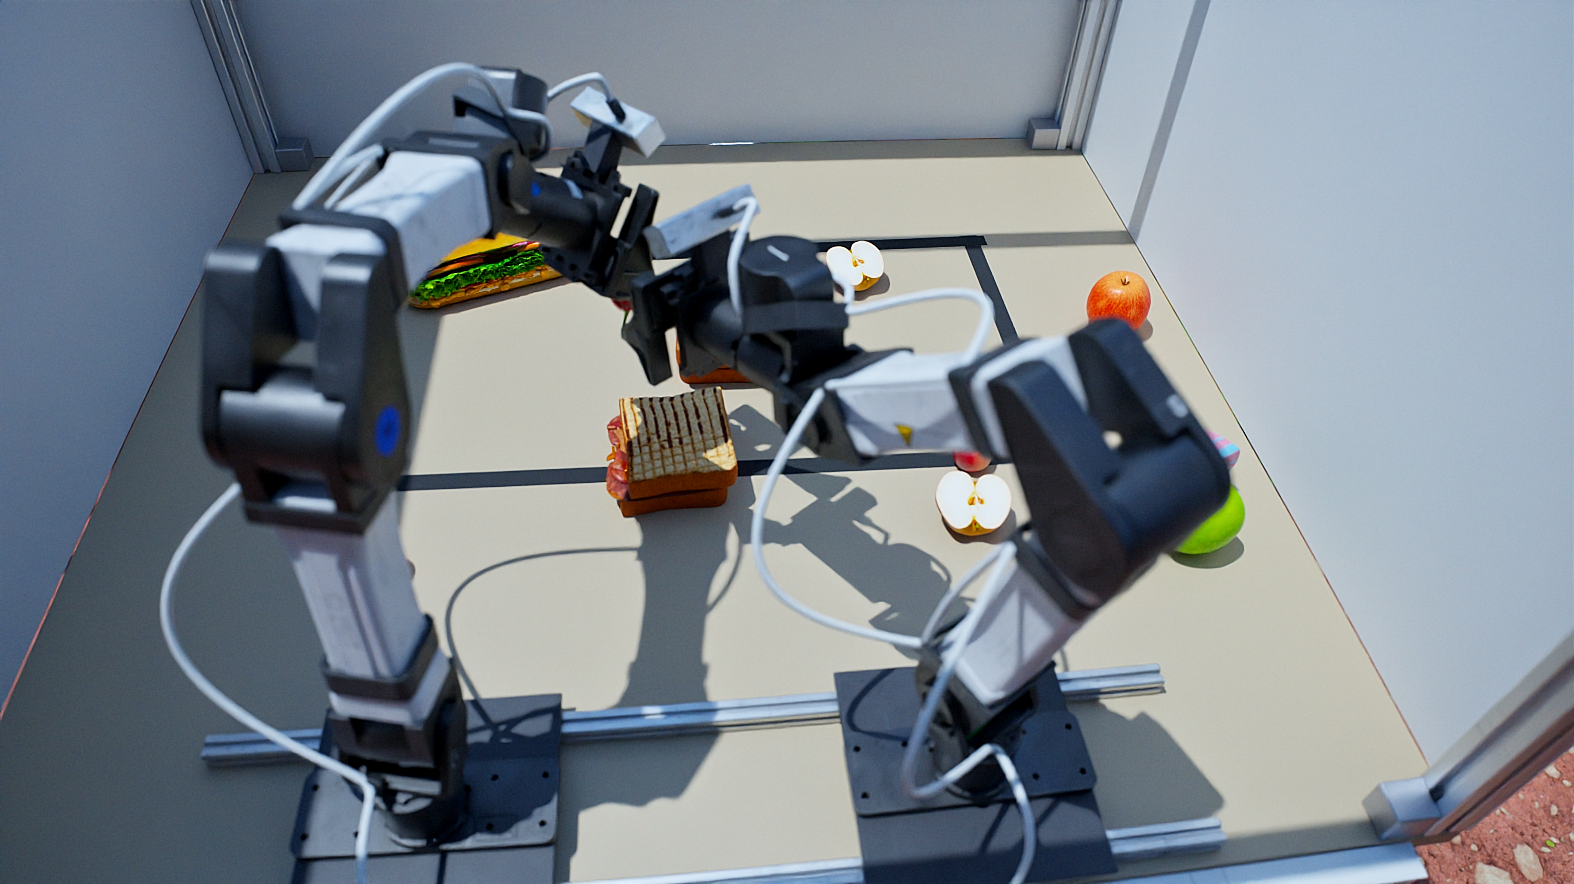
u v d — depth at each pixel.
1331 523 0.990
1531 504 0.739
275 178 1.431
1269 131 1.057
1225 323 1.172
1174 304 1.294
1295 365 1.037
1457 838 1.752
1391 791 0.806
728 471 0.998
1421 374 0.852
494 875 0.744
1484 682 0.794
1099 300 1.218
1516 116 0.730
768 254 0.719
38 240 0.929
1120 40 1.401
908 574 0.987
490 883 0.740
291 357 1.169
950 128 1.562
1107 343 0.529
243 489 0.538
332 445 0.514
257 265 0.507
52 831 0.772
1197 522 0.521
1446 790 0.799
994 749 0.732
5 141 0.882
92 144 1.025
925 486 1.068
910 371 0.629
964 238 1.387
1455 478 0.818
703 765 0.841
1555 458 0.715
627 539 1.004
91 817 0.782
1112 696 0.898
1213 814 0.826
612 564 0.982
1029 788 0.800
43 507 0.919
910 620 0.950
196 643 0.899
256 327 0.512
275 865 0.766
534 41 1.389
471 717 0.834
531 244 1.252
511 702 0.845
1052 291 1.313
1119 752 0.863
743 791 0.827
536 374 1.164
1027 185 1.490
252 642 0.903
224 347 0.510
